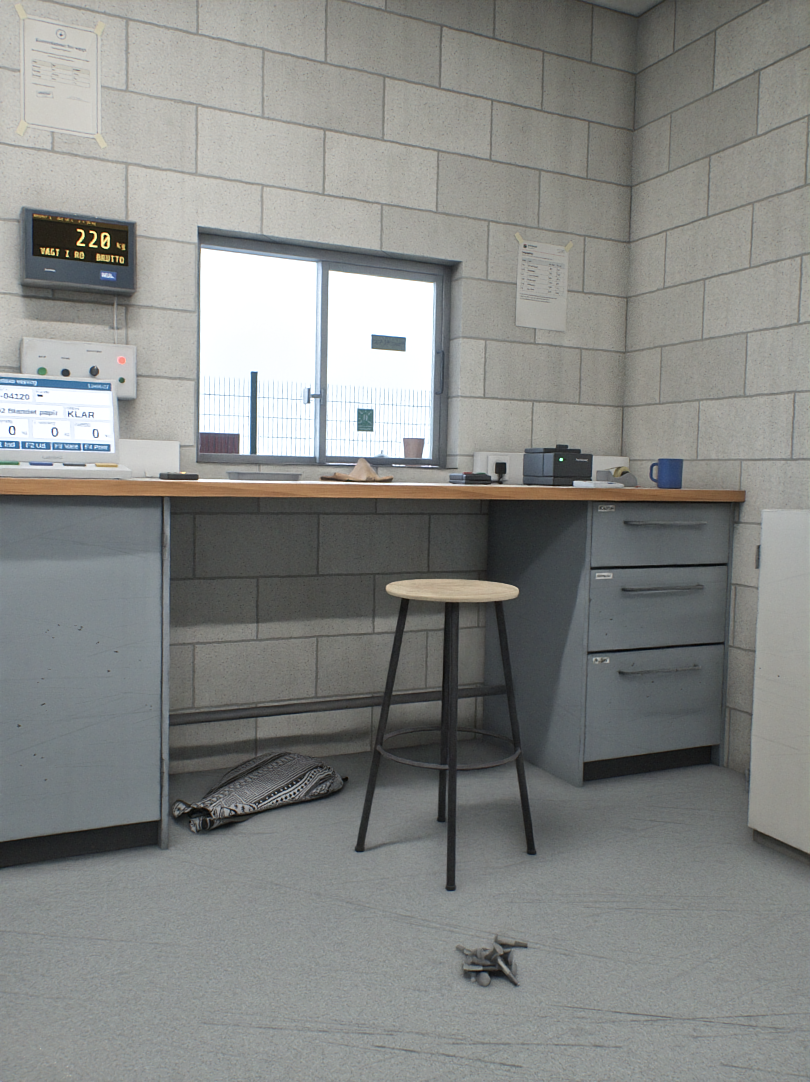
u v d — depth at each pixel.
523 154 3.315
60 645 2.206
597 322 3.499
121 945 1.871
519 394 3.375
